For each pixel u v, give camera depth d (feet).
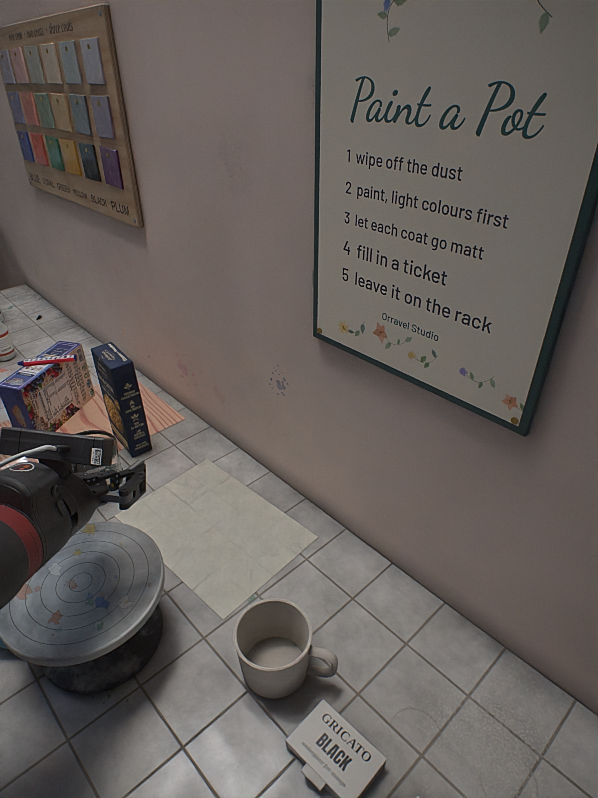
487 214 1.528
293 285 2.381
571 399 1.593
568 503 1.746
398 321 1.957
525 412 1.701
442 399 1.987
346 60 1.668
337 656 2.246
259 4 1.874
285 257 2.345
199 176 2.589
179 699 2.093
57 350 3.660
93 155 3.261
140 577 2.123
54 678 2.119
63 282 4.923
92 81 2.903
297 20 1.780
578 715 2.013
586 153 1.267
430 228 1.693
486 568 2.169
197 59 2.250
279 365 2.727
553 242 1.417
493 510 2.014
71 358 3.503
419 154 1.614
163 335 3.670
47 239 4.785
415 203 1.697
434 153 1.575
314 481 2.926
